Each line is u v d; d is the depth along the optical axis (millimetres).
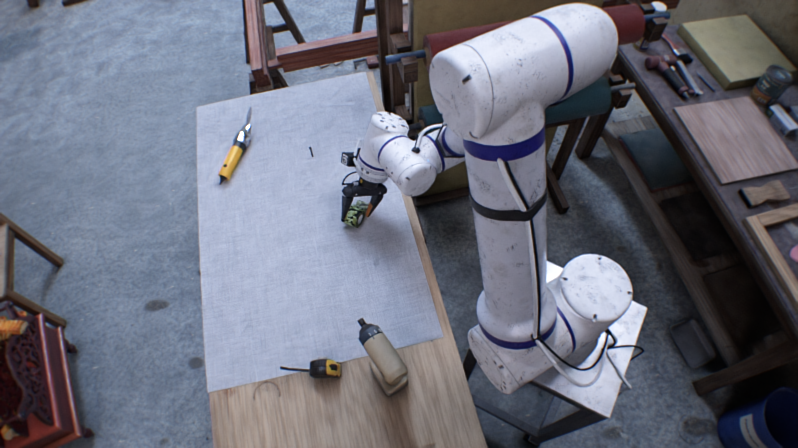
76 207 2488
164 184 2547
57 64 3093
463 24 1540
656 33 1465
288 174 1520
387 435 1134
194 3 3357
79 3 3451
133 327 2146
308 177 1512
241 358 1231
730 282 1938
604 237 2333
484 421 1926
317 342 1250
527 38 566
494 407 1757
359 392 1186
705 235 2051
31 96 2945
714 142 1641
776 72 1664
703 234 2054
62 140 2735
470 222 2390
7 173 2624
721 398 1933
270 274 1349
